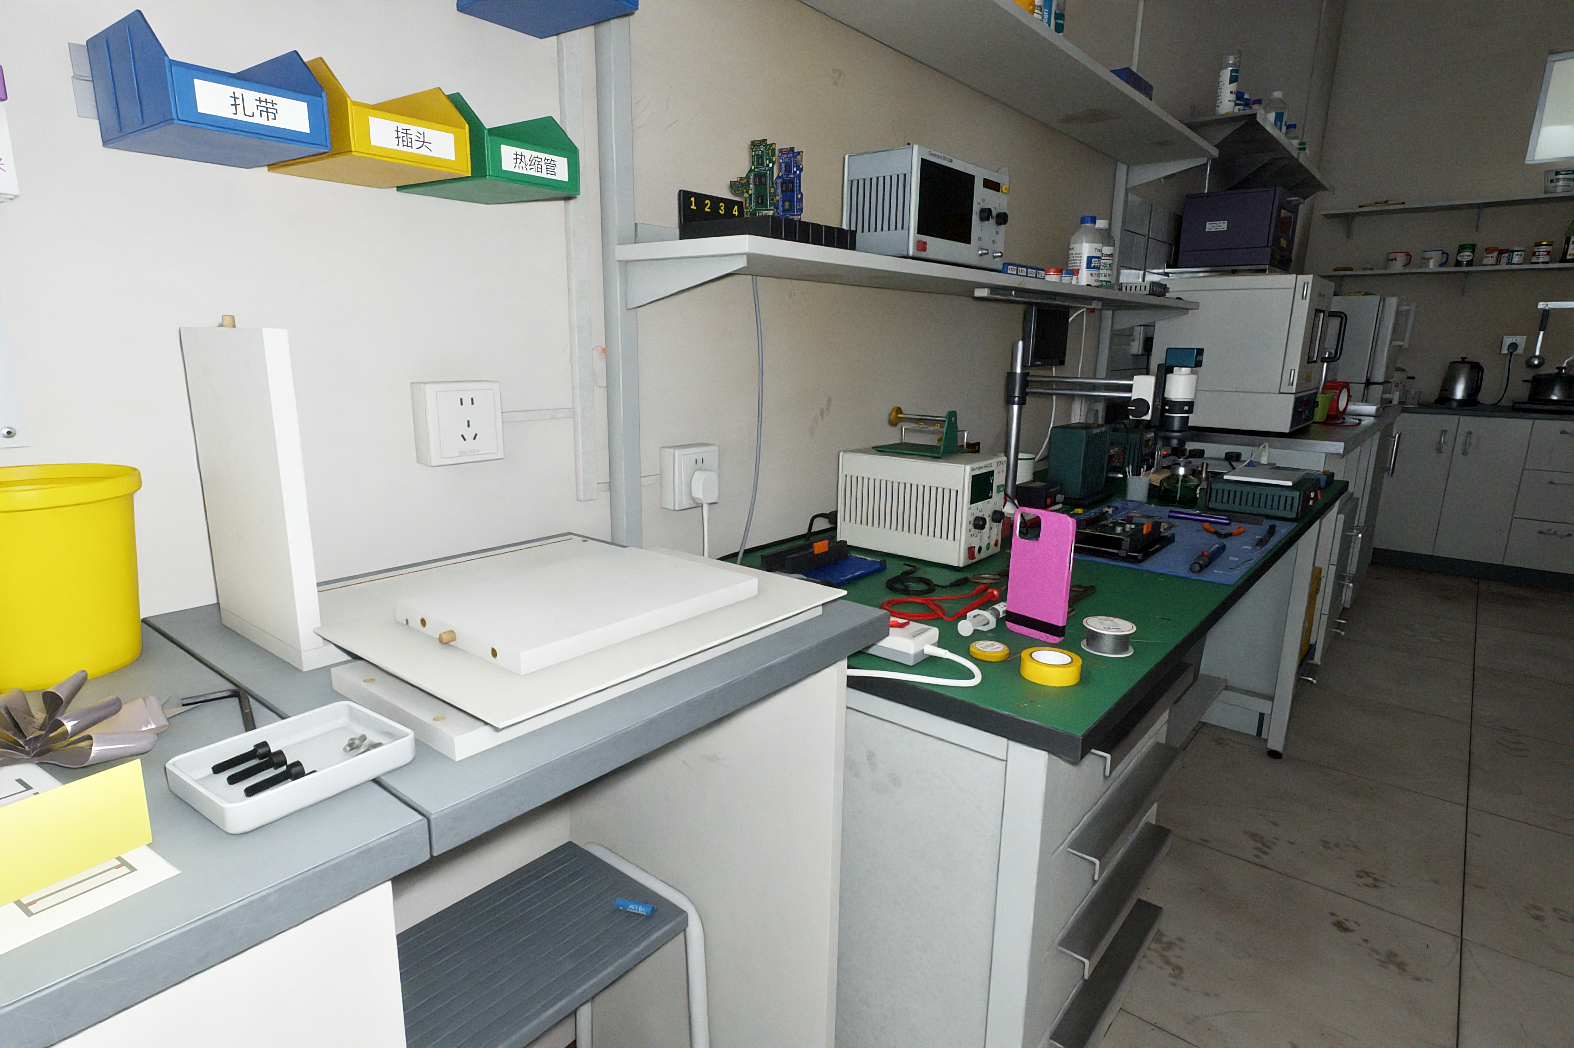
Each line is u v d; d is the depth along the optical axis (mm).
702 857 968
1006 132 1815
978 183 1271
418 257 873
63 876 386
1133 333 2644
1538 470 3869
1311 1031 1390
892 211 1167
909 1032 1012
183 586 756
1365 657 3043
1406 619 3473
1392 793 2126
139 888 381
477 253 922
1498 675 2901
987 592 1114
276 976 411
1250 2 3096
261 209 759
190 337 654
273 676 612
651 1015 1085
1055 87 1603
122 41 596
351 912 436
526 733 530
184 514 748
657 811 1008
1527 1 4043
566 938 896
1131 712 945
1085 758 898
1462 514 4063
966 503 1225
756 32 1197
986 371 1917
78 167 660
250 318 765
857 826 1010
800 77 1283
